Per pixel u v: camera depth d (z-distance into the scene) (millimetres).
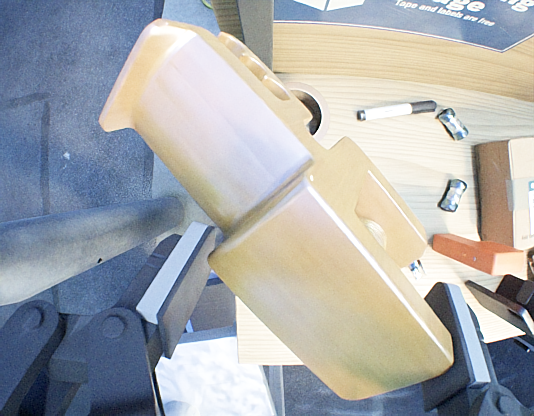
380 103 436
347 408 1450
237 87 72
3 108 1303
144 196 1348
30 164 1333
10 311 1409
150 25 61
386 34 288
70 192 1347
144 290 69
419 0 213
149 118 82
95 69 1293
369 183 106
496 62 308
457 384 59
